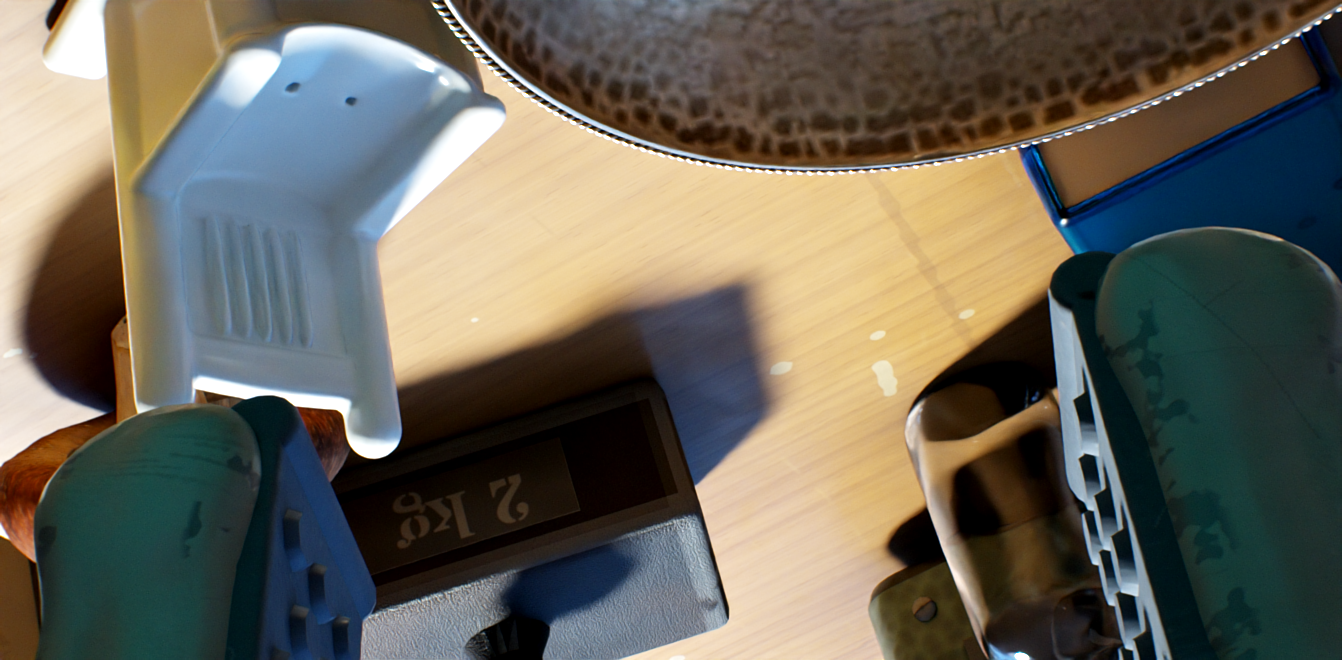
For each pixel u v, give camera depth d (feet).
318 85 1.269
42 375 1.629
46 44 1.343
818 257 1.765
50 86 1.393
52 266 1.533
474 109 1.276
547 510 1.787
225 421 0.385
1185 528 0.338
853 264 1.786
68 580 0.371
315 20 1.238
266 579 0.365
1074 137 1.662
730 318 1.803
